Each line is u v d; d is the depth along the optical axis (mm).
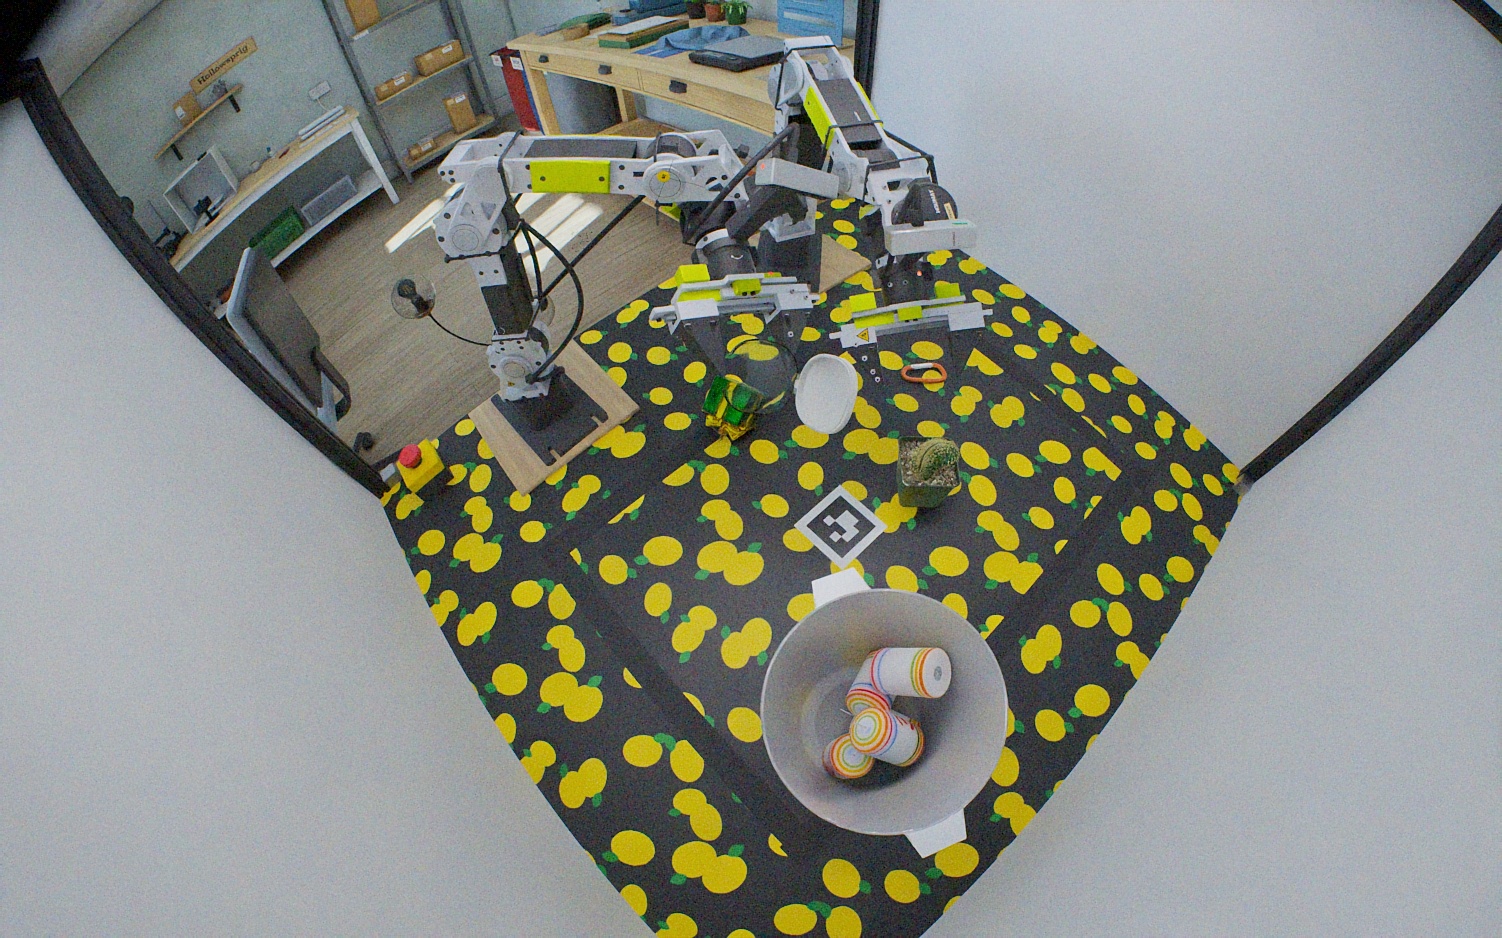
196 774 157
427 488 743
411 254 2197
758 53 1104
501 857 408
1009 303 938
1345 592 328
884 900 559
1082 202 719
